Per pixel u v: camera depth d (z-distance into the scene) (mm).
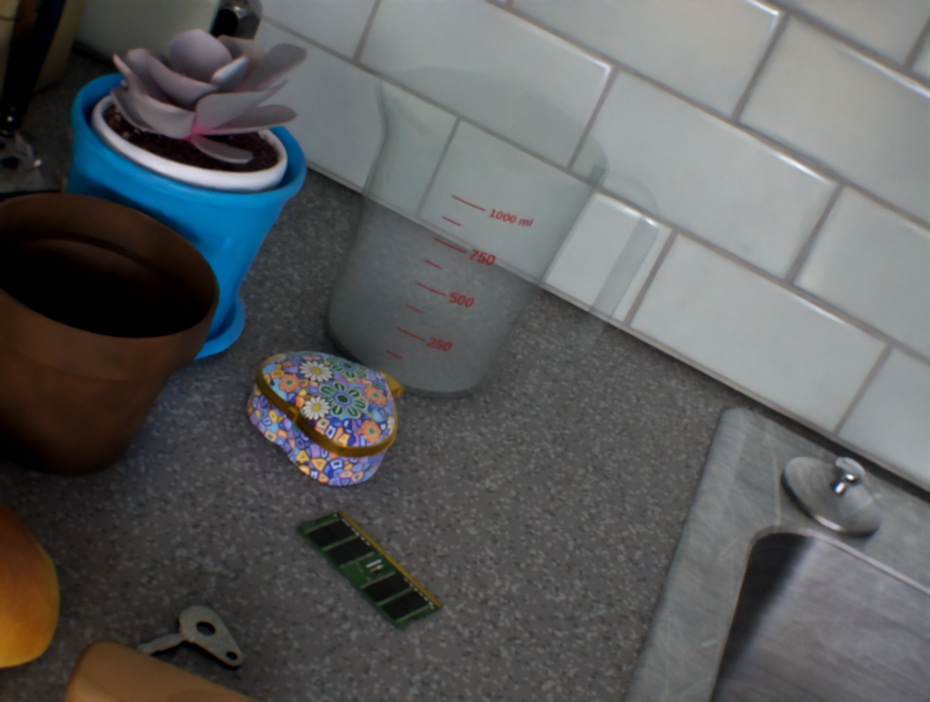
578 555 749
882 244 888
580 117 912
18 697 537
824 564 856
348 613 649
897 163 865
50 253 672
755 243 912
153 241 681
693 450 878
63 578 598
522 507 765
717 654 721
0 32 845
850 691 881
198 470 689
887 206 879
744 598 863
